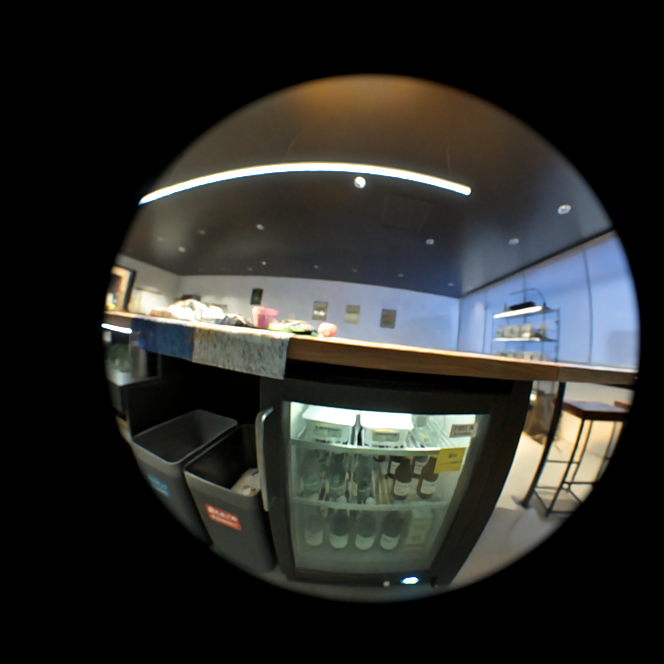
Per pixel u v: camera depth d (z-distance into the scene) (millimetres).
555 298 1513
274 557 328
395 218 1563
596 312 1028
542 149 521
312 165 669
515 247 1572
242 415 844
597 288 1006
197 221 1470
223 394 811
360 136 741
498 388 349
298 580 283
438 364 296
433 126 618
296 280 3760
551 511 478
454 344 3950
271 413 275
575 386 1221
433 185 1075
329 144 800
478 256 1974
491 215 1232
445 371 297
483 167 804
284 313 3734
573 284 1271
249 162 866
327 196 1315
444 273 2703
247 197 1245
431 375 460
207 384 691
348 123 653
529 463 959
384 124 650
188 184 624
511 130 499
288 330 365
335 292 3809
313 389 280
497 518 559
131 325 254
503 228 1346
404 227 1693
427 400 291
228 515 280
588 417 476
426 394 291
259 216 1562
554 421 610
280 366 273
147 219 1166
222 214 1437
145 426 349
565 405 622
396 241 1992
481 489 296
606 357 912
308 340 285
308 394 279
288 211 1516
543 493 641
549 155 533
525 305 1739
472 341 3262
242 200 1275
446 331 3943
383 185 1153
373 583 295
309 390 280
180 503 271
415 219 1533
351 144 801
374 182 1130
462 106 465
